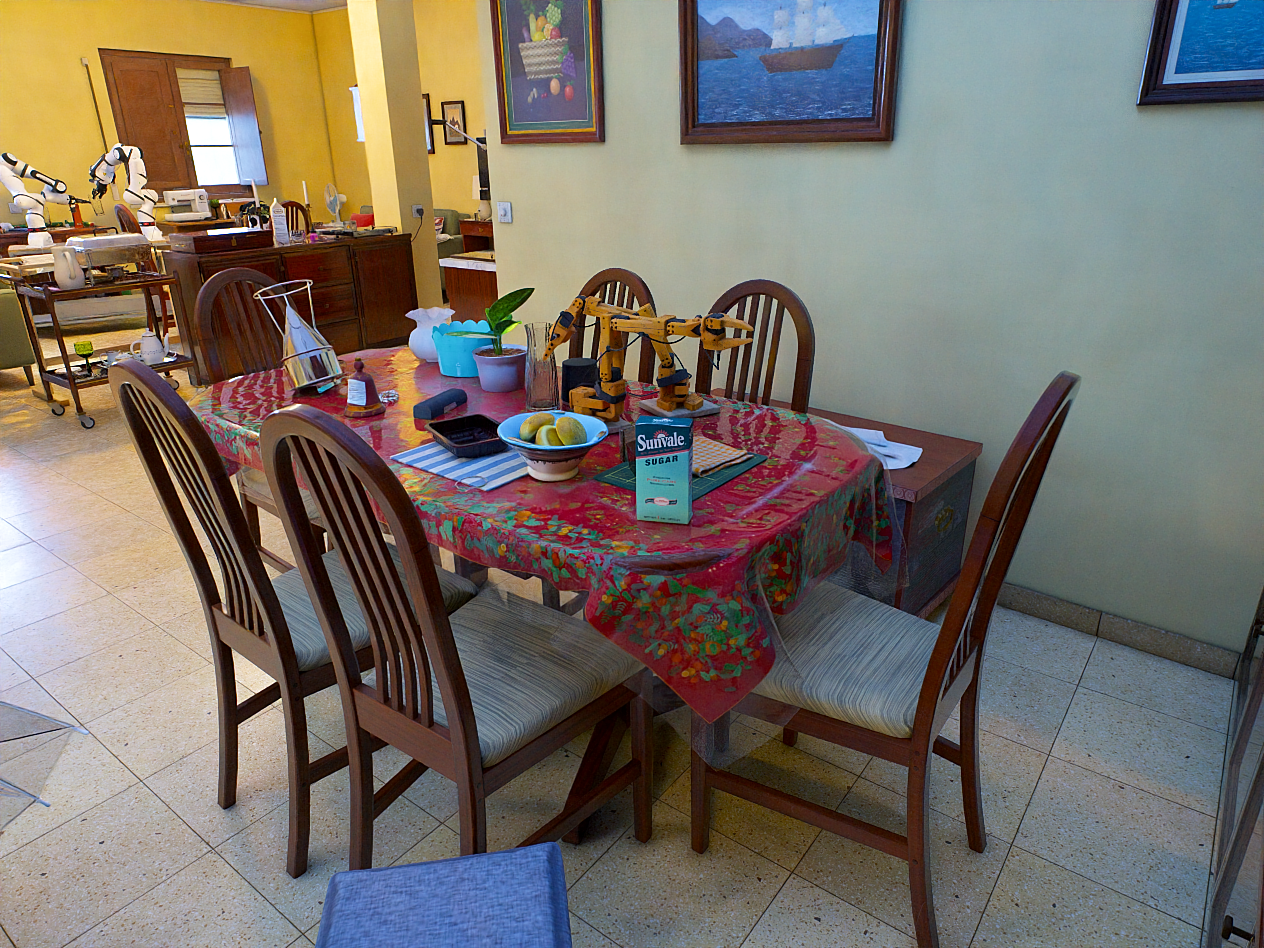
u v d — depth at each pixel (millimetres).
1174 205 1984
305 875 1639
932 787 1841
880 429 2526
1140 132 1985
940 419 2520
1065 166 2108
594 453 1697
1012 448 1125
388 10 5331
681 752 1958
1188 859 1647
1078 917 1527
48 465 3828
